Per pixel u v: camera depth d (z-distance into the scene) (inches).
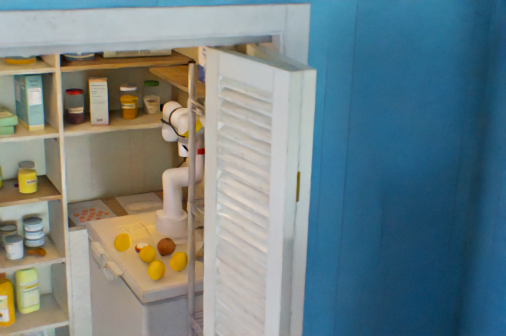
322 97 65.97
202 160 125.45
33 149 139.43
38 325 137.30
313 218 69.36
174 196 125.52
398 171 72.65
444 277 80.04
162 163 152.80
